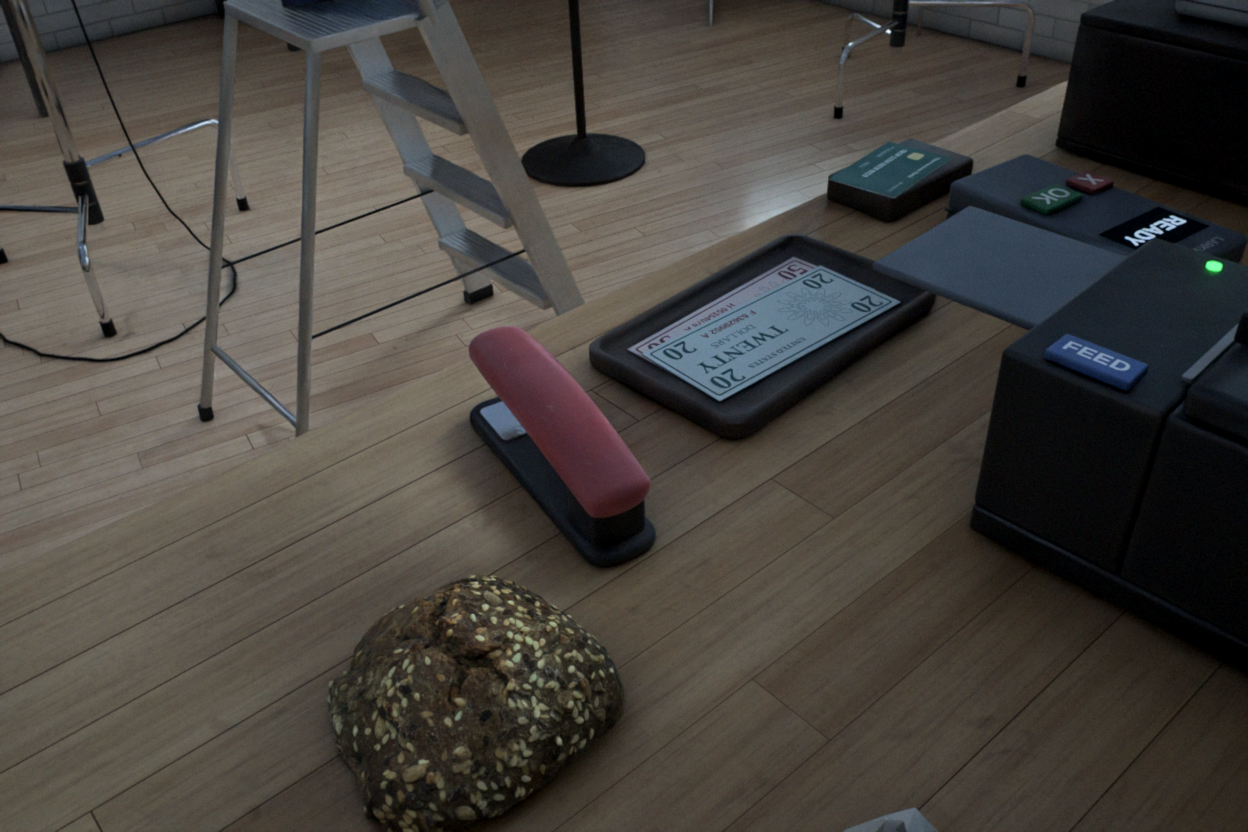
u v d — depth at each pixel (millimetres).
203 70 4009
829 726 441
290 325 2515
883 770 423
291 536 546
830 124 3358
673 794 419
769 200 2945
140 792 429
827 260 741
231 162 2942
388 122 2186
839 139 3261
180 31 4415
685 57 3914
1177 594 456
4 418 2259
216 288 2091
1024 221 722
